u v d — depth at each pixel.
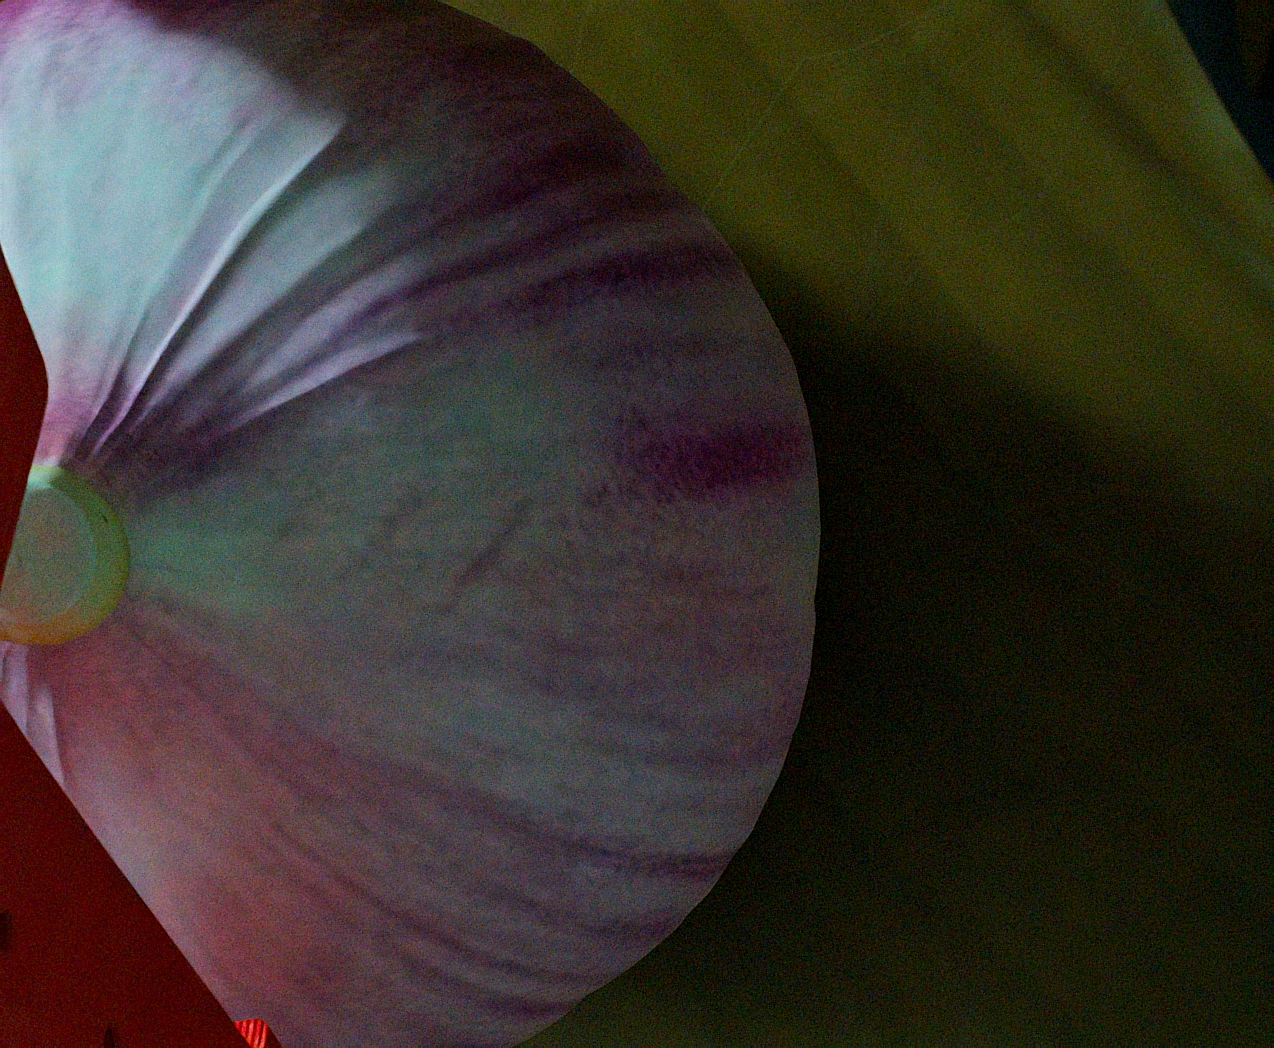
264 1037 0.175
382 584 0.182
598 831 0.190
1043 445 0.210
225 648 0.180
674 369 0.190
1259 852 0.206
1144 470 0.208
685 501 0.190
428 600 0.182
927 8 0.212
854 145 0.214
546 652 0.185
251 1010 0.192
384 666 0.182
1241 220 0.205
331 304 0.184
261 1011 0.192
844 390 0.214
